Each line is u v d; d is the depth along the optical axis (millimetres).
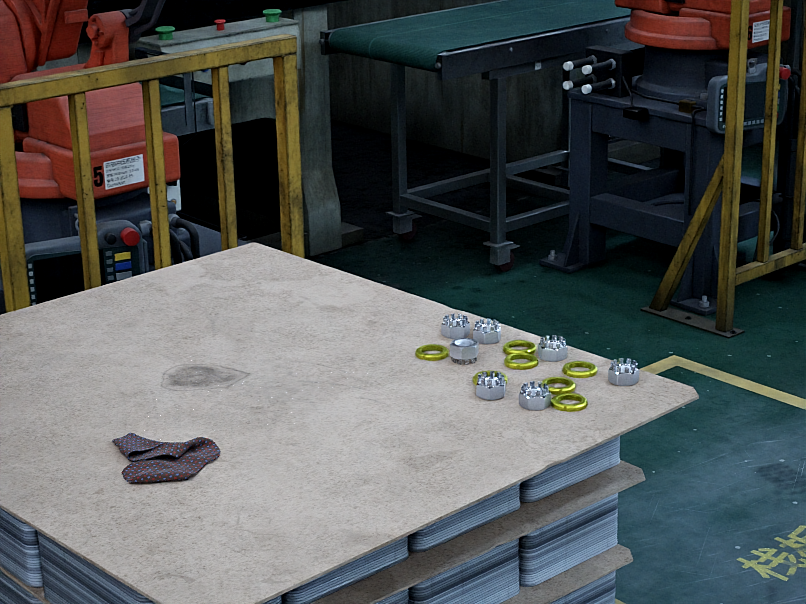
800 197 5212
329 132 5883
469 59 5287
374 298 3186
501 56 5381
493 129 5520
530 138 6908
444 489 2398
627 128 5423
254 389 2767
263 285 3271
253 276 3325
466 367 2843
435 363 2863
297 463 2490
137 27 3835
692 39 5251
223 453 2529
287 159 3759
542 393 2660
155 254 3608
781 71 5095
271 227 6051
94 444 2568
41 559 2415
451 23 5712
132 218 3812
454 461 2487
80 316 3121
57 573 2383
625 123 5424
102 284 3636
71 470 2481
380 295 3202
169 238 3597
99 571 2278
